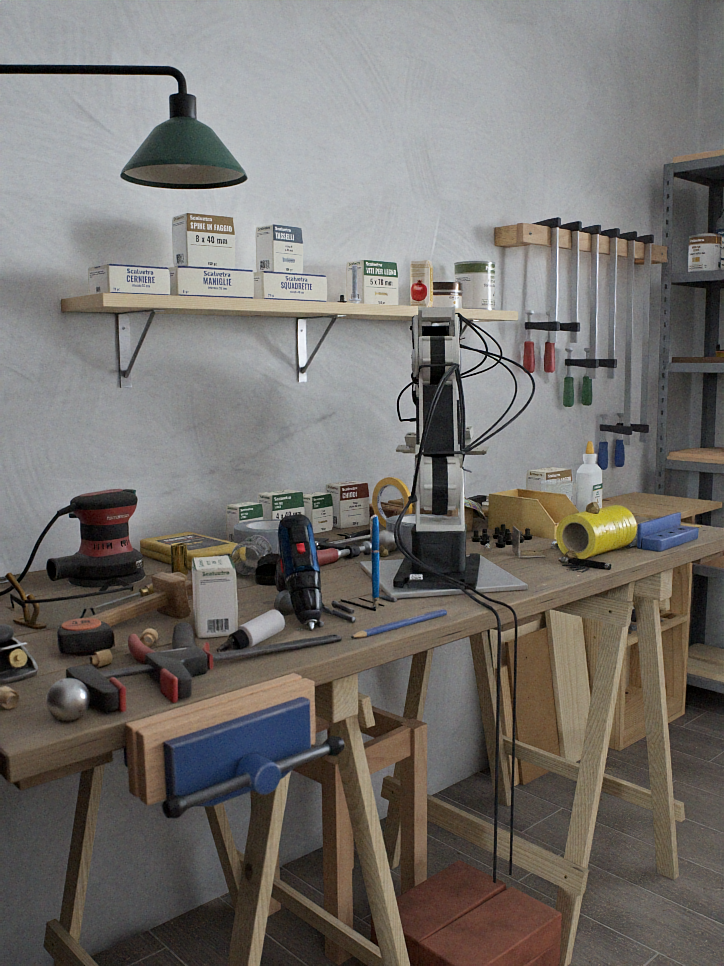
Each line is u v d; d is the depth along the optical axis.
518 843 1.756
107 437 1.635
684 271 3.001
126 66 1.325
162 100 1.639
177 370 1.719
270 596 1.355
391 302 1.923
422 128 2.103
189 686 0.941
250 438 1.849
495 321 2.349
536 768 2.443
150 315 1.546
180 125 1.306
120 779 1.719
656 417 2.957
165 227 1.668
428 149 2.124
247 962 1.127
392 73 2.022
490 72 2.245
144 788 0.863
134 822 1.749
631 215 2.741
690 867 1.991
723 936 1.741
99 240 1.586
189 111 1.335
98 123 1.560
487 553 1.638
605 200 2.643
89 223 1.570
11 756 0.810
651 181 2.805
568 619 2.551
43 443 1.552
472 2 2.177
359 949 1.458
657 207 2.843
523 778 2.403
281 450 1.906
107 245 1.597
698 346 3.069
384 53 1.997
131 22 1.581
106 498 1.418
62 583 1.441
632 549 1.657
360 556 1.624
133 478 1.678
